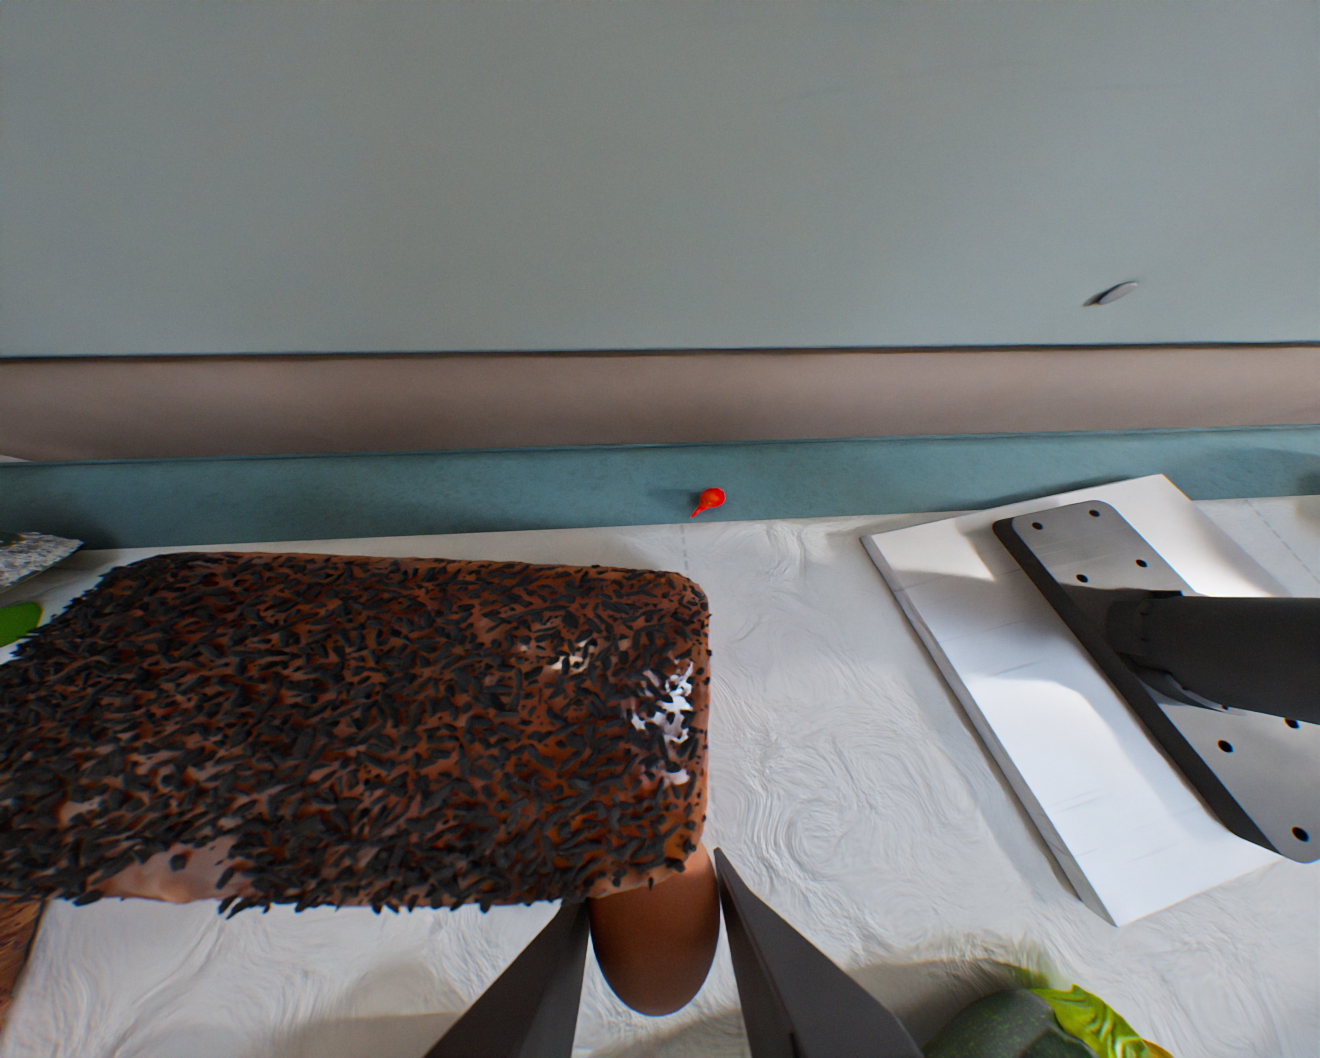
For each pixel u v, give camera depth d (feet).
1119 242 0.349
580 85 0.220
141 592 0.270
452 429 0.700
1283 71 0.232
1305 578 0.576
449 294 0.364
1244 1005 0.364
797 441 0.669
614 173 0.267
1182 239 0.350
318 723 0.228
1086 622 0.470
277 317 0.380
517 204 0.285
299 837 0.209
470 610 0.274
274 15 0.188
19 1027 0.324
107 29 0.189
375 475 0.587
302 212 0.282
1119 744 0.434
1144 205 0.314
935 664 0.494
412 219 0.291
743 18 0.198
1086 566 0.500
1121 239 0.346
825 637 0.504
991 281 0.387
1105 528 0.528
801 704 0.466
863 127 0.249
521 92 0.222
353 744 0.225
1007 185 0.291
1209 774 0.401
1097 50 0.218
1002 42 0.212
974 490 0.624
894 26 0.204
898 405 0.707
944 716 0.467
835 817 0.416
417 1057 0.327
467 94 0.221
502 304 0.380
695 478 0.610
